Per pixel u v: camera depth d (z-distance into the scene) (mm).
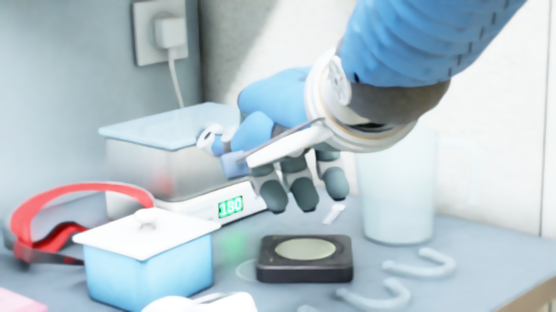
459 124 1118
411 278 972
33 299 949
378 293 939
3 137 1162
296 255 990
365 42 604
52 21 1184
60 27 1194
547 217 1074
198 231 933
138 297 898
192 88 1369
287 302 925
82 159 1252
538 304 961
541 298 963
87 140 1252
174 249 911
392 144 751
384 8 564
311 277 966
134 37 1276
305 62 1249
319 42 1226
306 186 976
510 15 534
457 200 1145
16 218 1006
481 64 1081
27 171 1195
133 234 930
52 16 1183
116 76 1269
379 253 1040
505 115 1077
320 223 1137
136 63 1286
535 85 1044
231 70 1339
